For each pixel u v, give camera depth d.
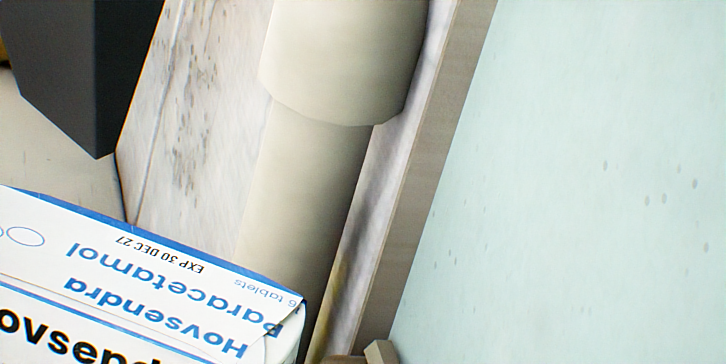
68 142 0.619
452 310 0.325
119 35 0.110
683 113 0.247
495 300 0.306
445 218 0.332
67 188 0.595
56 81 0.117
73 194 0.593
